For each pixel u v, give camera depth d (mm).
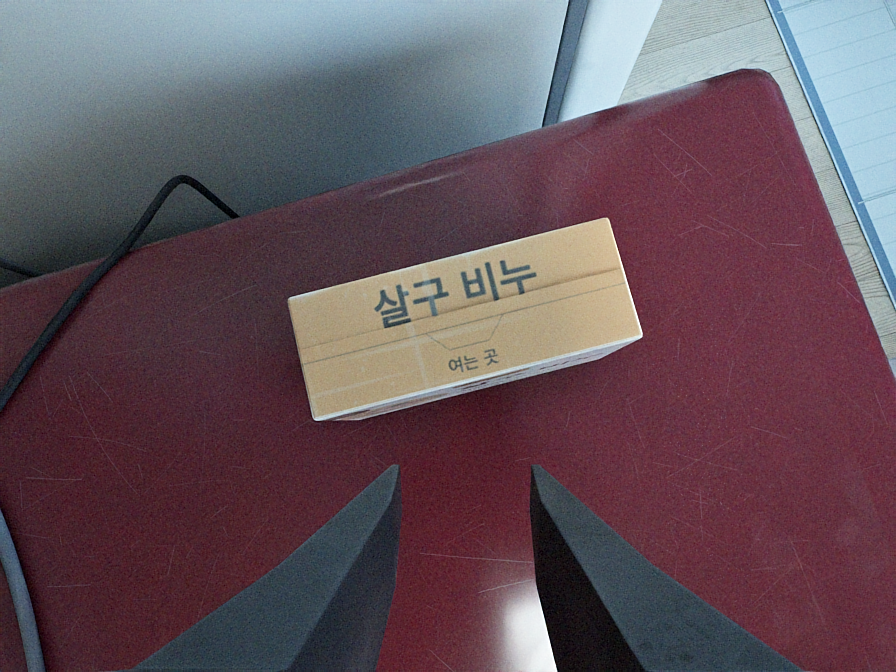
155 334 240
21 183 350
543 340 172
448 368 172
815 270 236
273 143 387
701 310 235
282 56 309
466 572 225
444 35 331
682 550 224
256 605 78
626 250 239
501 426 231
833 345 232
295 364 237
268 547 228
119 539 230
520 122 459
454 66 362
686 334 234
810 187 242
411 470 230
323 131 390
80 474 234
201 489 232
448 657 221
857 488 225
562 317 172
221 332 239
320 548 91
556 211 242
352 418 208
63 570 229
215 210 453
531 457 230
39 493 233
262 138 377
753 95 246
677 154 243
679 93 249
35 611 228
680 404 231
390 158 454
